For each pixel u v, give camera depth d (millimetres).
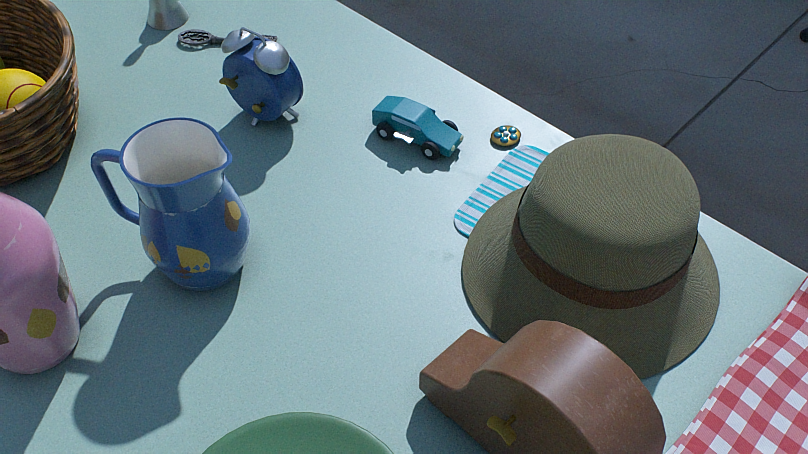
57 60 970
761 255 834
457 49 2292
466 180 908
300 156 935
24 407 713
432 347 757
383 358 748
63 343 723
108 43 1085
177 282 782
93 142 951
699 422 696
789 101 2136
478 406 632
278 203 883
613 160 722
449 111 990
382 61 1059
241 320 777
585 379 550
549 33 2346
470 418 659
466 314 782
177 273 752
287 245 842
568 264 697
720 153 1998
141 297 796
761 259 830
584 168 715
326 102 1001
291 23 1118
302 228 858
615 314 717
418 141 933
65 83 863
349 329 770
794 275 816
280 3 1152
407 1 2460
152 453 684
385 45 1083
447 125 937
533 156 931
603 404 542
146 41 1089
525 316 749
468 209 874
